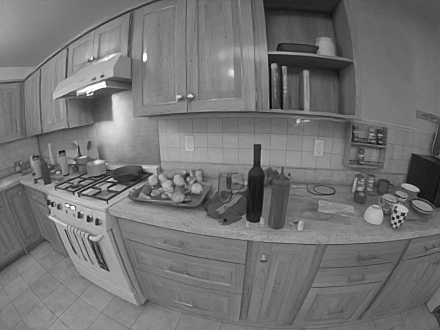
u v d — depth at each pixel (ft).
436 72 1.980
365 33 2.543
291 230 2.281
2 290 2.341
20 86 4.358
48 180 4.005
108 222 2.951
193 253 2.792
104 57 3.227
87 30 3.101
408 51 2.218
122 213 2.841
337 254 2.169
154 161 4.777
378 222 2.048
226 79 2.799
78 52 3.356
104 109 4.774
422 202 2.110
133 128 4.674
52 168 5.471
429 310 1.586
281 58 2.868
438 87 2.089
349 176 3.561
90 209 3.004
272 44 3.273
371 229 1.991
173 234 2.779
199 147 4.357
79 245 3.066
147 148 4.725
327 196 3.177
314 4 2.446
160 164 4.753
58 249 4.762
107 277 3.540
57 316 2.666
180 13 2.597
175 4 2.556
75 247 3.154
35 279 3.518
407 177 2.938
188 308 3.396
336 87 3.172
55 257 4.818
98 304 3.522
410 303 1.962
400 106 2.766
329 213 2.569
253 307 2.884
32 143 6.102
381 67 2.678
